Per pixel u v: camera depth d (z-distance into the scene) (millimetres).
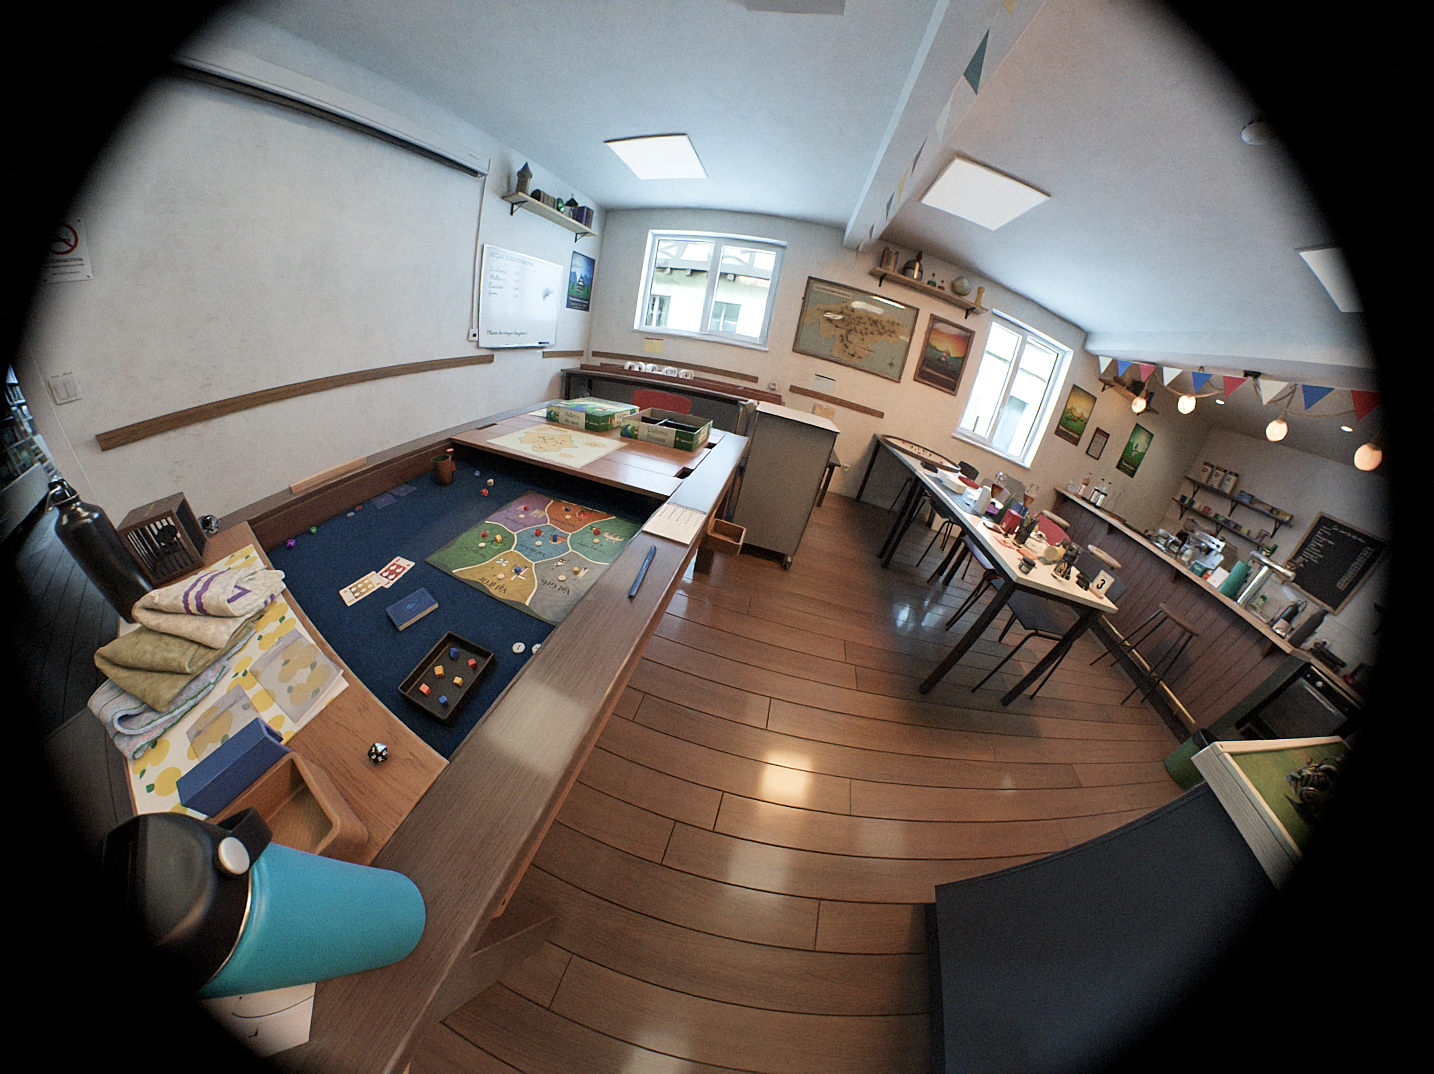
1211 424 1179
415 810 165
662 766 845
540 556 663
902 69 480
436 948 82
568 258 2377
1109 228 612
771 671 1250
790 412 1745
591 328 3166
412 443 864
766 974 336
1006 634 1559
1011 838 544
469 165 1055
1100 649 1415
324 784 129
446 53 437
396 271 1104
